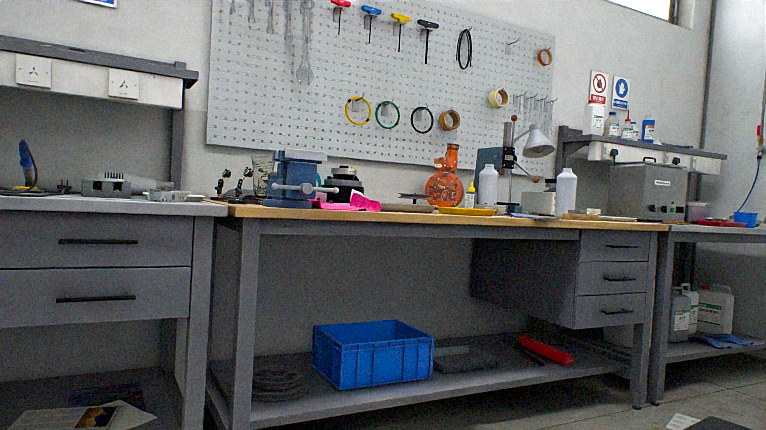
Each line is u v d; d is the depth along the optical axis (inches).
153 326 80.63
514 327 116.20
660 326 95.36
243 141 84.59
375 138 95.98
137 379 74.26
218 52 82.00
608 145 110.46
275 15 85.94
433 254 104.72
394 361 77.99
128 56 75.60
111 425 59.86
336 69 91.56
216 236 81.15
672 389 105.87
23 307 48.81
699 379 113.45
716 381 112.85
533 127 99.65
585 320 85.41
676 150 123.44
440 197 97.21
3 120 70.38
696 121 143.62
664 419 90.26
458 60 102.19
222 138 83.00
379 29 95.11
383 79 96.08
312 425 79.51
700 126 144.61
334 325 84.81
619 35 127.01
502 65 109.18
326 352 79.16
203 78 82.04
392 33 96.43
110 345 77.97
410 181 101.18
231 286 85.93
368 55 94.35
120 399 67.15
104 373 75.90
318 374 80.36
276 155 59.96
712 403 99.49
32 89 63.56
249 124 84.90
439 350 93.03
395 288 100.93
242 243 58.10
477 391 79.70
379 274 99.07
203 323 56.56
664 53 135.46
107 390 69.80
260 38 84.98
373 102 95.36
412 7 98.13
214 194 83.81
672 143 139.21
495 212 84.04
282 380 72.19
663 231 95.48
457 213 73.26
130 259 52.81
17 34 70.60
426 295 104.47
